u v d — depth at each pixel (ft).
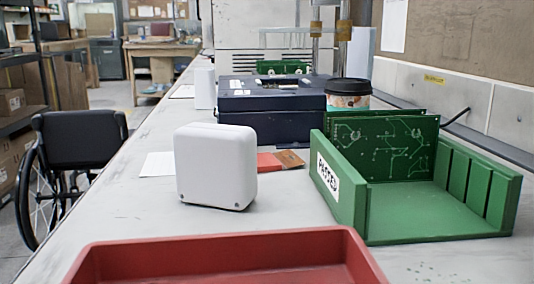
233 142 1.590
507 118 2.587
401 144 1.892
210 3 5.081
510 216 1.472
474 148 2.563
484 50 2.976
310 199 1.819
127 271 1.205
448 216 1.600
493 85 2.702
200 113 3.574
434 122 1.883
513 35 2.673
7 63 8.744
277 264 1.267
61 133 6.036
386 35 4.734
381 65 4.623
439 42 3.591
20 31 18.765
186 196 1.745
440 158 1.876
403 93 4.082
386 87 4.505
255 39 5.269
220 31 5.182
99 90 23.627
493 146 2.549
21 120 9.256
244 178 1.635
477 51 3.058
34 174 9.762
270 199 1.819
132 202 1.789
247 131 1.658
